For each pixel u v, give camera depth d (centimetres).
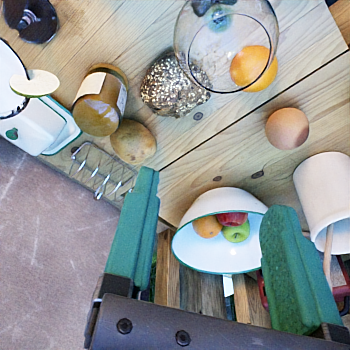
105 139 60.9
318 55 48.2
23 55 48.9
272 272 16.0
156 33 46.2
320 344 10.2
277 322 14.1
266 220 18.3
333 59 49.0
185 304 82.9
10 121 50.5
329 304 12.8
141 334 8.8
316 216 56.0
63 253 64.8
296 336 10.2
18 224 60.2
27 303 54.4
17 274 55.4
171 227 89.5
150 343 8.7
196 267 75.7
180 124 58.1
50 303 57.6
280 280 15.2
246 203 61.6
